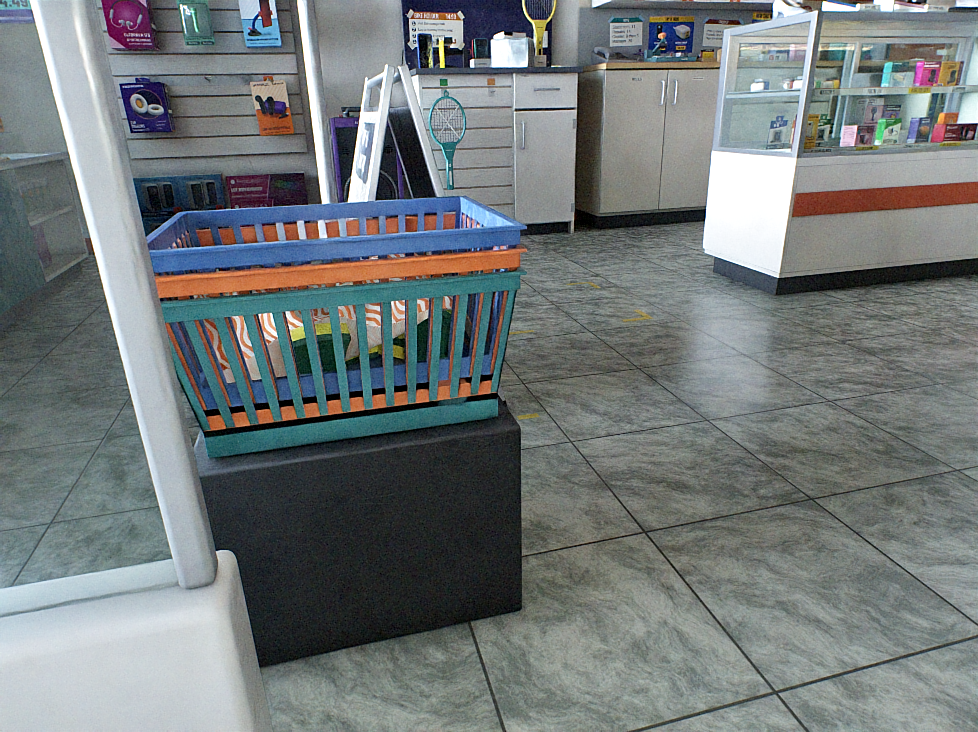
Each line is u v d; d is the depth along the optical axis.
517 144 3.426
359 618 0.848
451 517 0.830
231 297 0.659
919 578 0.963
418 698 0.788
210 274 0.645
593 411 1.522
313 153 3.585
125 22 3.023
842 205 2.285
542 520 1.123
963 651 0.834
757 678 0.803
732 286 2.539
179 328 0.727
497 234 0.715
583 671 0.819
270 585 0.795
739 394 1.591
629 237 3.550
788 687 0.789
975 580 0.957
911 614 0.896
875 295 2.372
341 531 0.794
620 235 3.613
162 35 3.196
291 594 0.807
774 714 0.755
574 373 1.744
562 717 0.758
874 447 1.331
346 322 0.760
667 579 0.975
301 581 0.805
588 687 0.797
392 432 0.801
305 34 0.861
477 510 0.837
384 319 0.722
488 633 0.883
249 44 3.183
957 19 2.149
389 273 0.698
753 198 2.410
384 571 0.832
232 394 0.724
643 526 1.100
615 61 3.524
